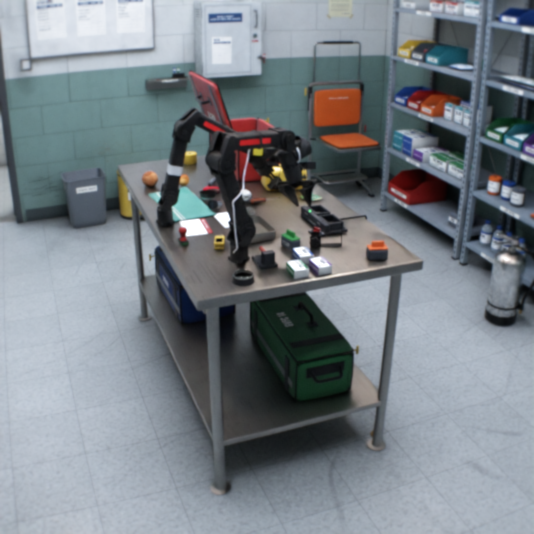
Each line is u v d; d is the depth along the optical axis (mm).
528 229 4063
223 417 2364
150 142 4906
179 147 2327
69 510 2216
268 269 2101
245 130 3260
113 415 2733
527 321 3484
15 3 4103
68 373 3007
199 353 2754
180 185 2870
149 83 4682
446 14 3832
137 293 3756
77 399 2826
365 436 2631
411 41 4451
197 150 5078
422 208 4610
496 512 2217
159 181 2923
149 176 2818
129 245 4385
